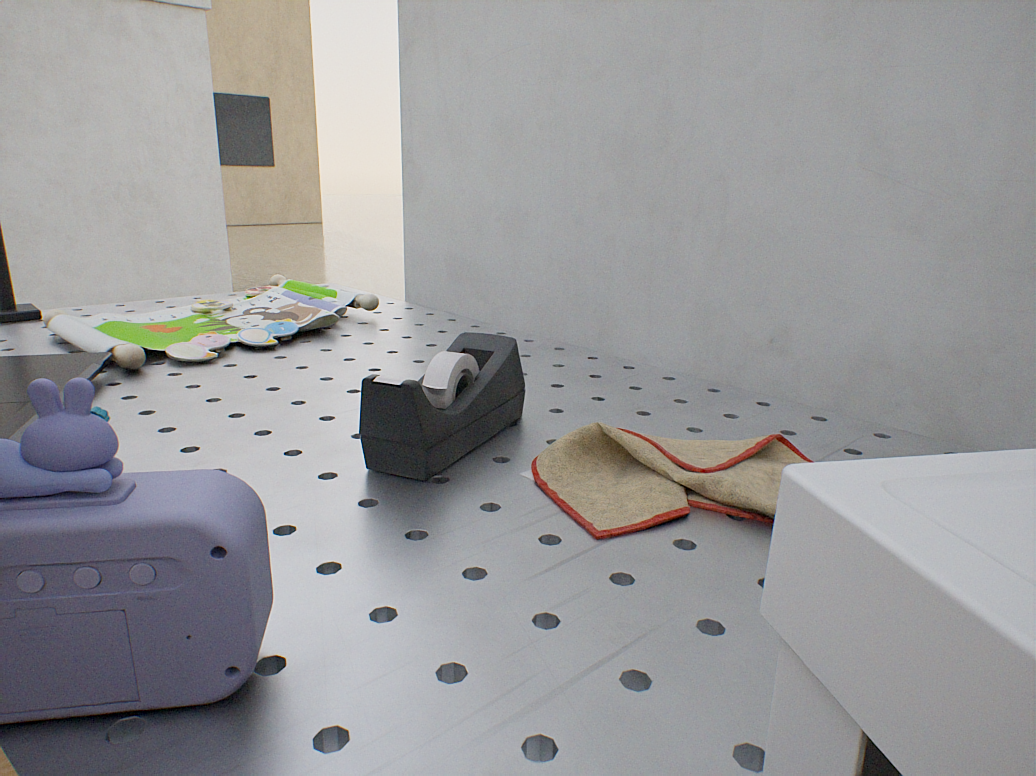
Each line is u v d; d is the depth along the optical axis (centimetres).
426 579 33.9
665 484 42.6
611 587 33.6
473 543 37.3
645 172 76.8
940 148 55.6
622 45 76.0
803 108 63.0
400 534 38.0
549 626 31.7
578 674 27.7
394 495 42.6
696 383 67.0
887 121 58.1
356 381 65.3
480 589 33.2
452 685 27.0
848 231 62.0
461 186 100.6
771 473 44.5
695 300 75.0
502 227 95.7
